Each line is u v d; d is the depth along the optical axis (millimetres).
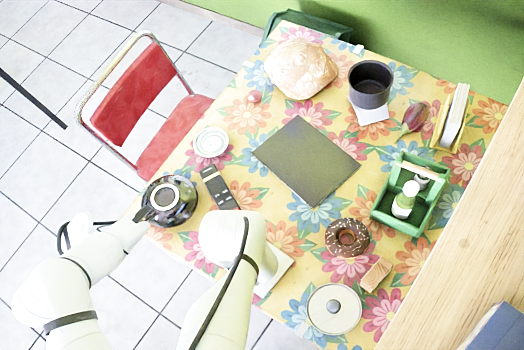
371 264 981
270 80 1240
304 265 1005
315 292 967
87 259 628
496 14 1332
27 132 2286
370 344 909
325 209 1054
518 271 483
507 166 538
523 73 1479
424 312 483
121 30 2491
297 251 1022
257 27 2210
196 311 586
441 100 1126
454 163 1048
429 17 1512
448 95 1051
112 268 693
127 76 1301
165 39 2397
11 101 2407
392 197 1032
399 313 487
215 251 718
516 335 425
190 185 1084
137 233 764
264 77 1248
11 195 2129
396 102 1145
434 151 1070
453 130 979
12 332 1822
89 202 2035
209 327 558
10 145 2269
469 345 430
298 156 1113
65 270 548
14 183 2158
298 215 1058
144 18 2501
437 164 990
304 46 1155
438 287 492
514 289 476
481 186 533
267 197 1091
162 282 1814
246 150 1157
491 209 519
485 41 1457
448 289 489
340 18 1797
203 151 1165
